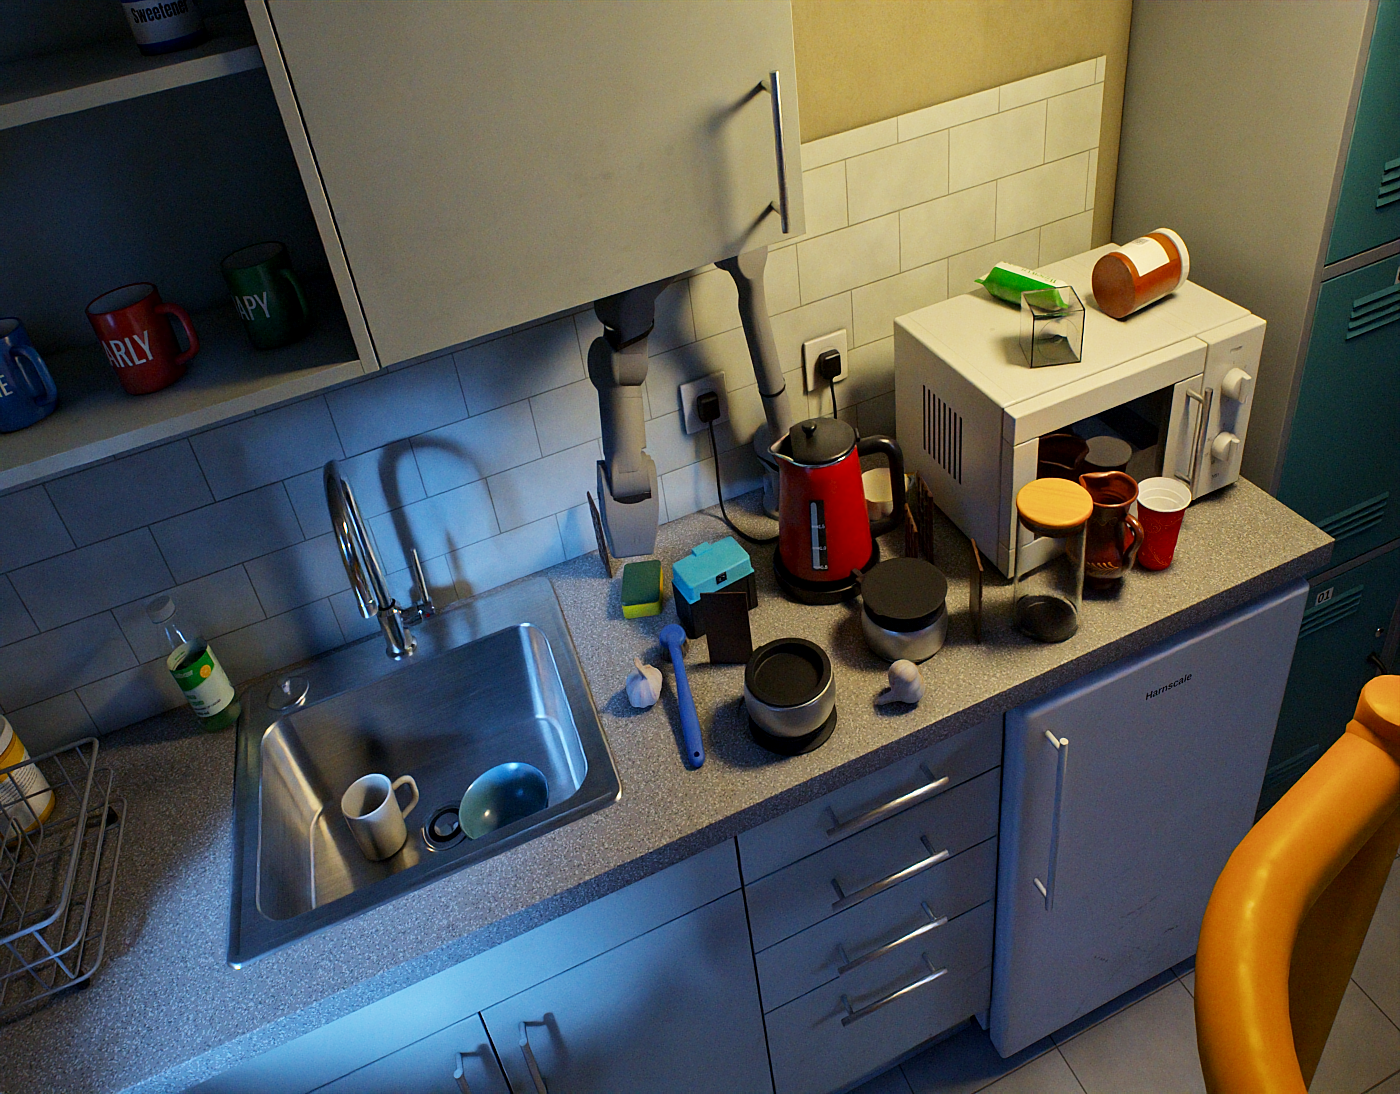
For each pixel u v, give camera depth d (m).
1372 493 1.800
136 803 1.463
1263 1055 0.844
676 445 1.740
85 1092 1.129
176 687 1.598
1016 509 1.475
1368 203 1.466
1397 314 1.601
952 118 1.654
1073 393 1.418
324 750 1.609
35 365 1.097
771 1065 1.676
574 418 1.644
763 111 1.192
